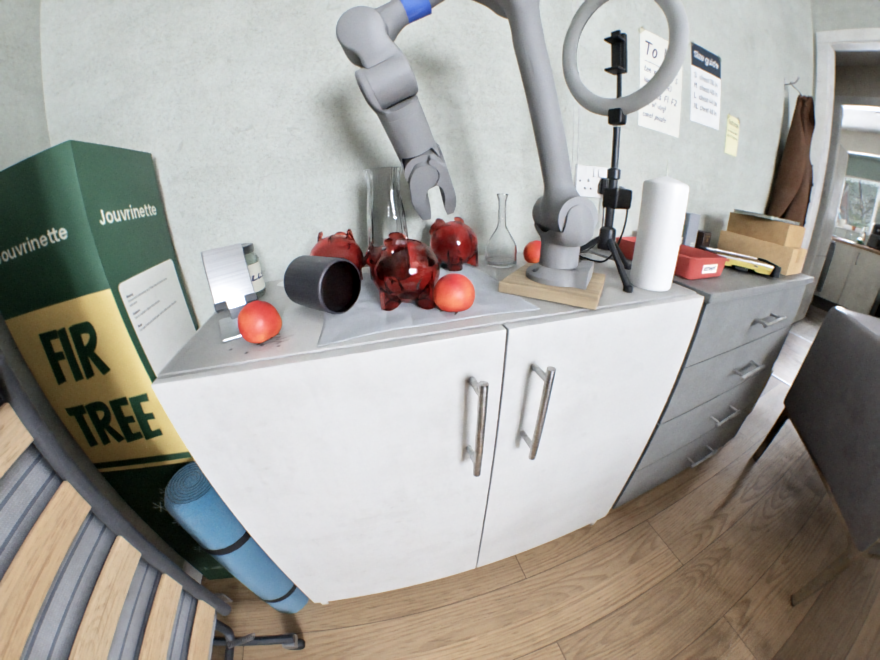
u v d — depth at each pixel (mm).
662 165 749
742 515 715
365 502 449
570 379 437
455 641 579
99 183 302
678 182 380
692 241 791
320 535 467
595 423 512
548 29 521
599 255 749
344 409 358
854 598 306
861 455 371
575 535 811
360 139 565
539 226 484
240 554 462
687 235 778
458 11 475
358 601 677
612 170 465
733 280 541
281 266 640
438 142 604
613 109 418
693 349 532
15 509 128
